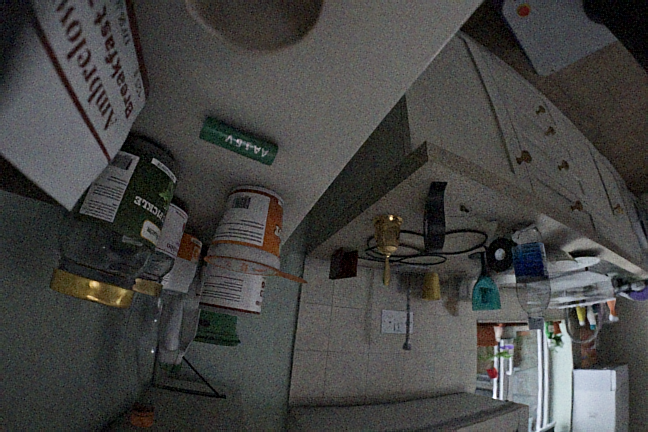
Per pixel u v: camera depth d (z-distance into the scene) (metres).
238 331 0.718
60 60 0.051
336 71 0.110
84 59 0.061
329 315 0.829
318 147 0.164
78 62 0.059
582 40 0.552
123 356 0.317
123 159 0.144
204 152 0.177
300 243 0.887
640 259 0.962
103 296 0.126
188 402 0.437
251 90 0.123
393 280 0.962
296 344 0.759
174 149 0.175
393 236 0.496
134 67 0.095
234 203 0.210
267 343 0.736
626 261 0.669
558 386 1.281
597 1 0.402
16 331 0.111
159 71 0.110
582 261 0.670
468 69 0.637
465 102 0.542
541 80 0.987
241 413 0.444
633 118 0.979
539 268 0.424
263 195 0.216
